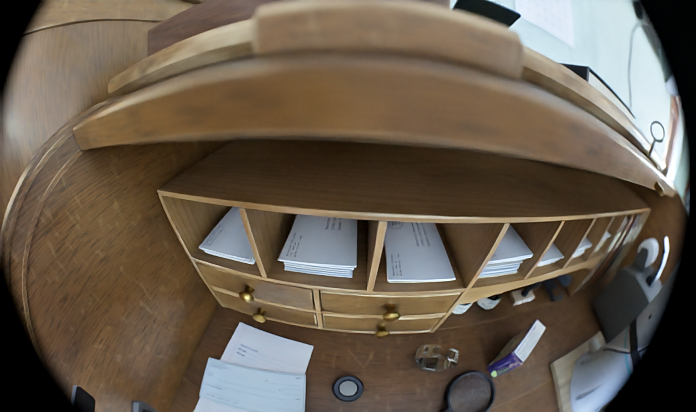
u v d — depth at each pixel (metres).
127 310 0.110
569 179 0.220
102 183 0.104
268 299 0.238
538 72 0.080
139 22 0.145
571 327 0.158
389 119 0.052
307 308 0.236
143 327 0.123
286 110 0.053
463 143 0.053
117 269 0.112
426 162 0.249
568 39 0.249
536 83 0.089
